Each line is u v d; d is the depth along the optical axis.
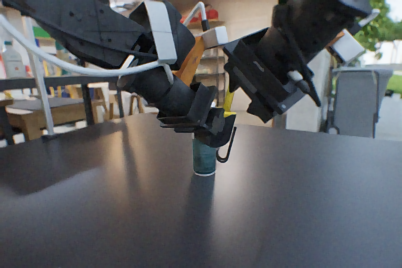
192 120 0.319
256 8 4.659
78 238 0.371
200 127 0.318
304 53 0.212
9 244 0.363
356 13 0.170
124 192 0.507
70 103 1.749
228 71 0.273
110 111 4.588
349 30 0.293
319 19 0.184
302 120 1.560
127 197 0.486
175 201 0.466
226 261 0.319
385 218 0.397
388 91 6.875
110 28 0.248
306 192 0.485
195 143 0.556
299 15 0.192
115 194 0.499
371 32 9.370
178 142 0.838
